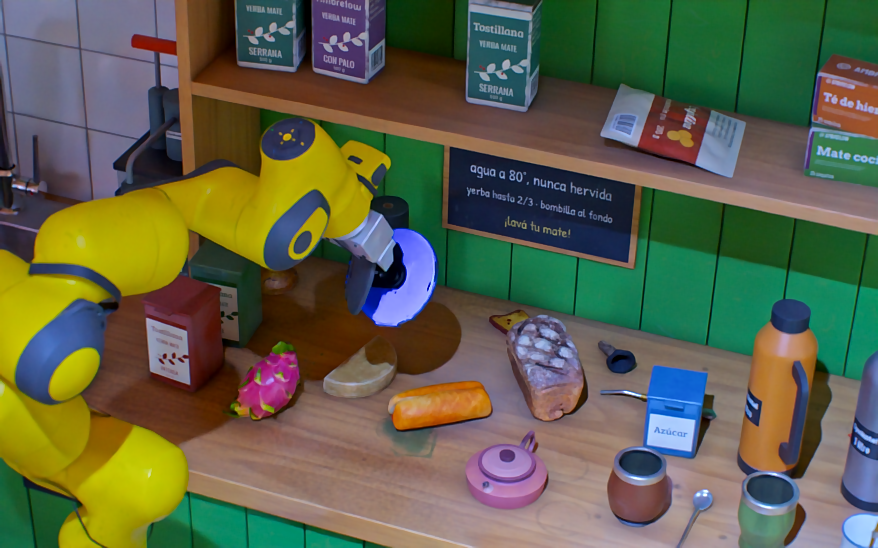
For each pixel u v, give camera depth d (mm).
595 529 2436
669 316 2809
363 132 2843
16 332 1852
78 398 2064
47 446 1999
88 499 2148
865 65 2398
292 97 2596
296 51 2645
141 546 2240
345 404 2661
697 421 2534
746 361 2779
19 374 1852
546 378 2587
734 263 2719
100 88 2995
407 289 2464
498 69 2548
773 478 2392
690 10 2537
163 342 2647
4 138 3024
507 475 2461
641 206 2728
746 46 2534
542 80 2663
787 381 2434
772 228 2665
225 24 2704
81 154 3082
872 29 2452
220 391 2679
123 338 2788
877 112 2360
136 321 2829
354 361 2703
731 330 2780
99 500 2138
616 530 2435
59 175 3125
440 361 2760
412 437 2597
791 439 2440
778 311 2419
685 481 2528
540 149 2483
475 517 2451
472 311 2878
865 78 2363
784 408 2459
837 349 2728
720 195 2411
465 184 2813
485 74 2558
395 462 2548
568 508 2472
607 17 2590
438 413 2589
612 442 2600
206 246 2756
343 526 2465
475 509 2466
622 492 2406
